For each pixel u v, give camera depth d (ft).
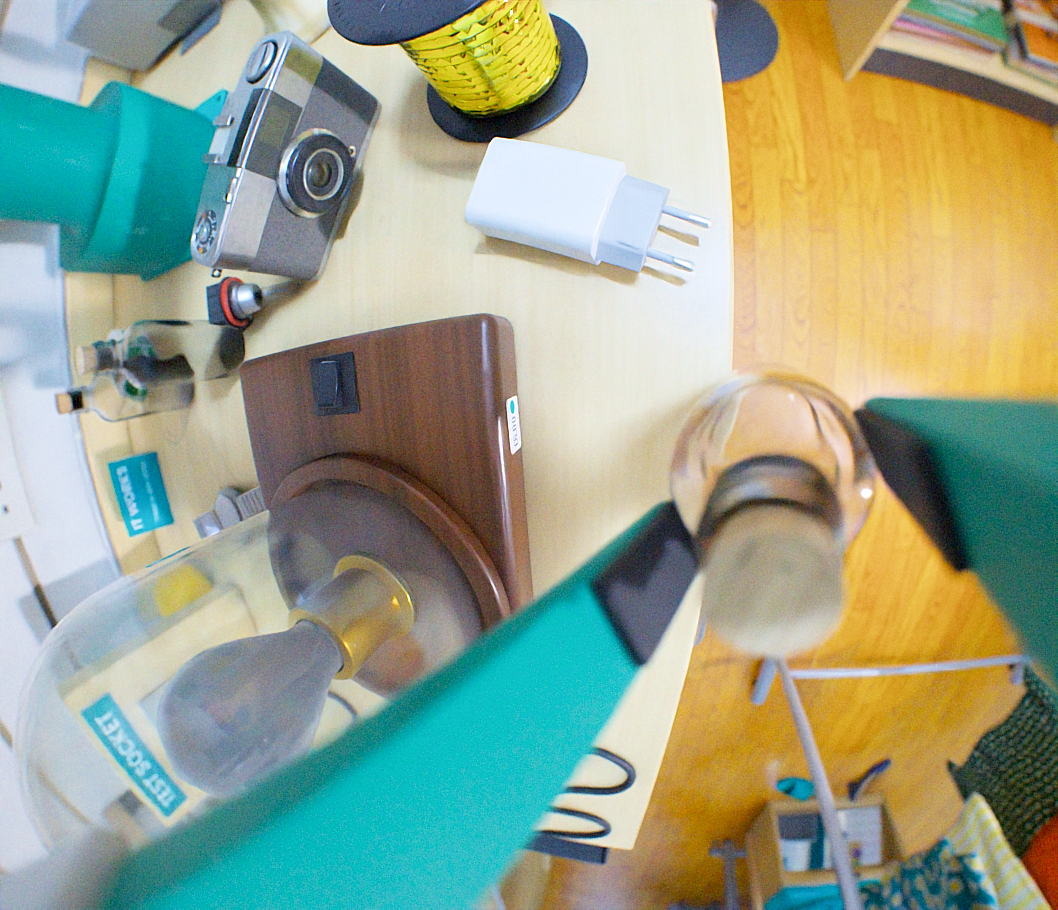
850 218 2.358
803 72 2.046
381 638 0.527
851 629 3.250
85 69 0.430
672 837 4.853
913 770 3.461
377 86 0.467
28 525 0.596
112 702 0.486
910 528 2.856
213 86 0.526
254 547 0.829
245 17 0.457
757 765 4.005
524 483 0.593
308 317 0.614
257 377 0.557
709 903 5.526
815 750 2.122
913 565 2.921
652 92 0.393
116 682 0.510
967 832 0.948
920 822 3.670
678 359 0.493
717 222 0.430
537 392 0.551
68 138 0.285
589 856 1.016
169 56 0.524
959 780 1.785
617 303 0.492
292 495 0.566
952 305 2.266
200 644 0.750
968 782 1.676
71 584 0.729
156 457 0.883
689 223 0.439
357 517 0.571
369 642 0.495
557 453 0.568
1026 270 1.901
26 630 0.559
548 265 0.499
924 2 1.035
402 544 0.561
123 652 0.554
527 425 0.568
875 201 2.244
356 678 0.660
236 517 0.762
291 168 0.387
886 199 2.206
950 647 2.968
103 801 0.635
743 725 3.871
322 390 0.510
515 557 0.533
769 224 2.573
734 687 3.755
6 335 0.504
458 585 0.554
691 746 4.136
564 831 0.868
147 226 0.506
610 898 6.192
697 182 0.420
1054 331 1.929
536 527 0.608
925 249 2.218
